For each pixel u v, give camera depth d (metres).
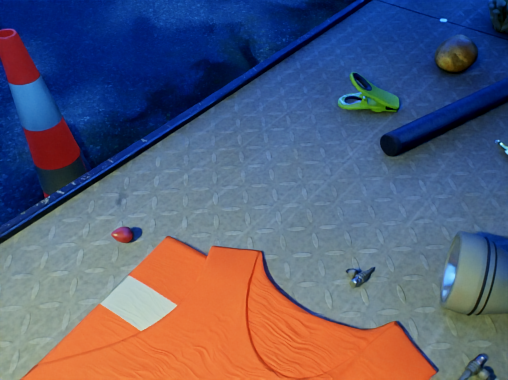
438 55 0.942
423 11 1.148
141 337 0.548
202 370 0.522
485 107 0.839
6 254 0.645
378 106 0.860
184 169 0.762
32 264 0.633
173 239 0.654
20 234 0.669
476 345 0.554
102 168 0.745
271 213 0.695
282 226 0.677
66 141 1.462
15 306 0.590
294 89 0.922
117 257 0.640
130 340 0.546
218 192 0.725
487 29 1.082
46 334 0.564
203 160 0.777
